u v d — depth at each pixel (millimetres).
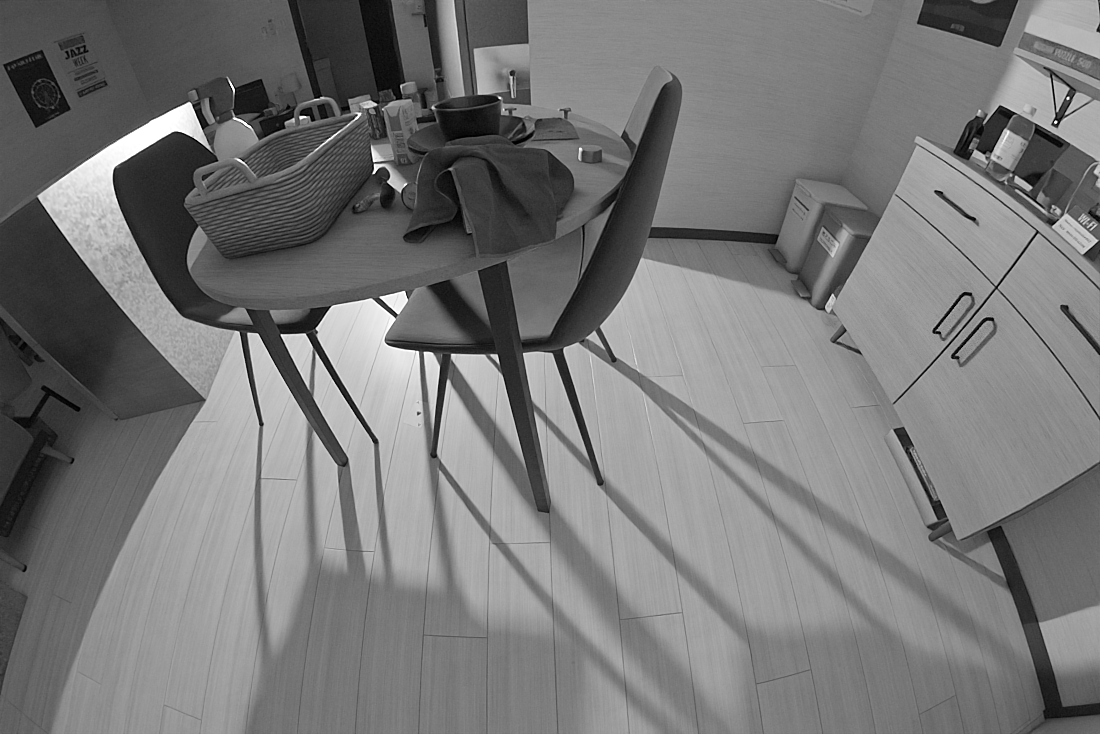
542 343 584
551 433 1081
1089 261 356
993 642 601
